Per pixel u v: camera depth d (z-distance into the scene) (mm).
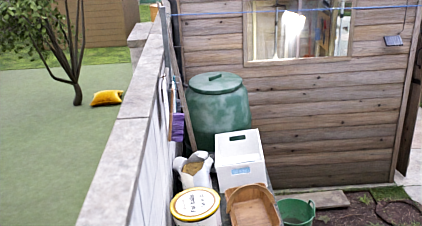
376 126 3420
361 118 3383
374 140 3477
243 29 3021
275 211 1832
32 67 7475
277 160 3529
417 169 3853
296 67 3173
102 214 923
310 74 3207
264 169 2112
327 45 5000
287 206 3248
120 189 1008
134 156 1150
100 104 5651
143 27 2622
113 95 5696
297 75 3206
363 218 3321
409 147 3598
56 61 7742
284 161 3536
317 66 3175
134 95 1565
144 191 1240
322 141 3468
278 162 3538
